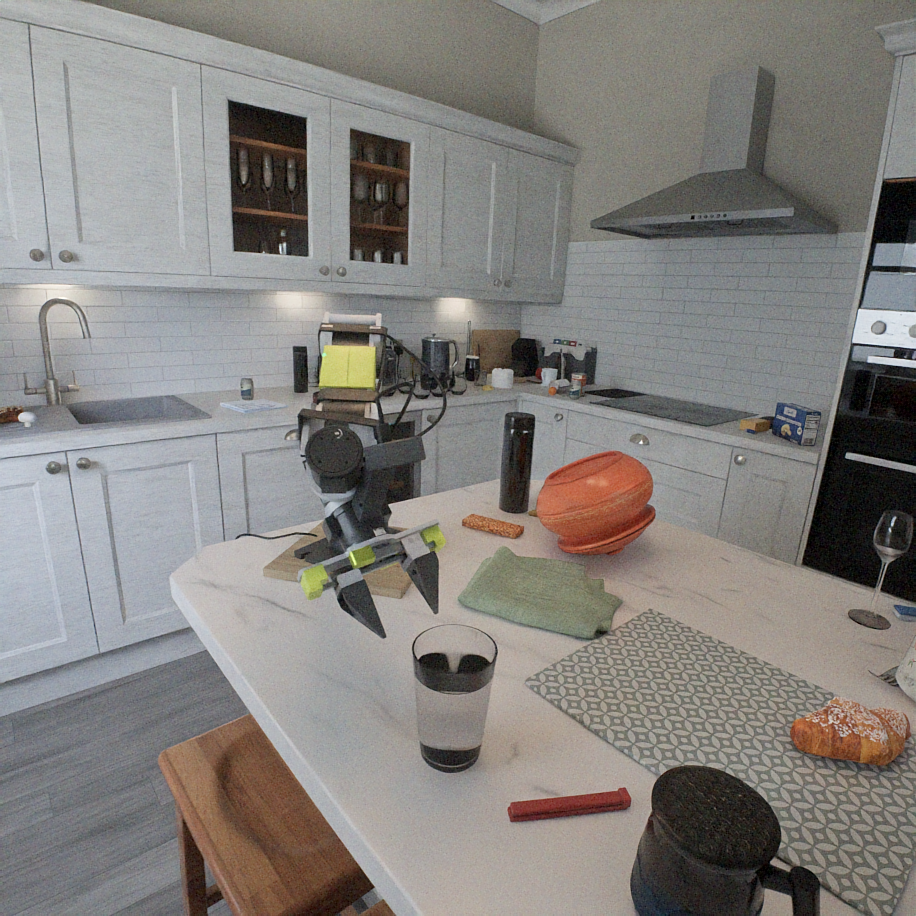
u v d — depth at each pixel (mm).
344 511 602
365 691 645
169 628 2018
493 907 412
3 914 1175
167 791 1539
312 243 2315
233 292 2478
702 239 2698
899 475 1723
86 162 1760
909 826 476
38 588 1718
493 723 604
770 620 829
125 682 1969
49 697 1846
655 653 728
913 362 1615
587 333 3295
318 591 557
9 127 1604
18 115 1610
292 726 585
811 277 2368
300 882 678
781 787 520
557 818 491
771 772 538
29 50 1585
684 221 2261
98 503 1769
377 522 605
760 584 941
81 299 2113
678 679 677
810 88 2248
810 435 1975
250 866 693
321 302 2759
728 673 691
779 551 2047
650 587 918
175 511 1944
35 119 1640
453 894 421
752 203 2091
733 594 904
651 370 3021
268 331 2624
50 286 2038
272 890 665
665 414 2429
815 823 481
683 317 2836
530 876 437
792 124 2324
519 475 1191
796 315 2436
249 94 2015
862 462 1798
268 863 699
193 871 919
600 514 917
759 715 618
